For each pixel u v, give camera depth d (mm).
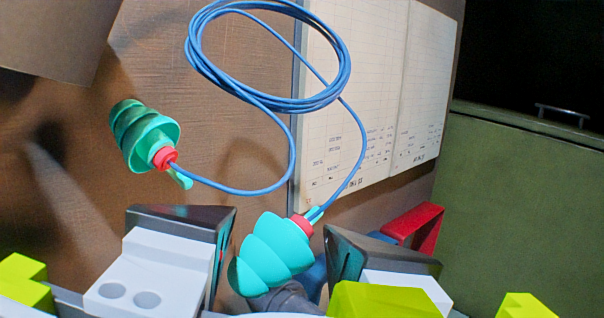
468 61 1372
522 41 1168
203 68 142
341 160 335
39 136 140
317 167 310
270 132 268
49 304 57
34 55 64
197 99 211
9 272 55
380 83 347
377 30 315
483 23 1280
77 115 154
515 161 516
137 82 176
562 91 1082
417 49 384
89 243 178
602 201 405
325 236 134
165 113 196
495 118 535
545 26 1079
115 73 164
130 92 175
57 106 144
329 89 155
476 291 596
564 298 460
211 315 61
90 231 177
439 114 493
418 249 618
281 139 280
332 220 376
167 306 54
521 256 522
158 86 187
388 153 405
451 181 617
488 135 548
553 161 464
